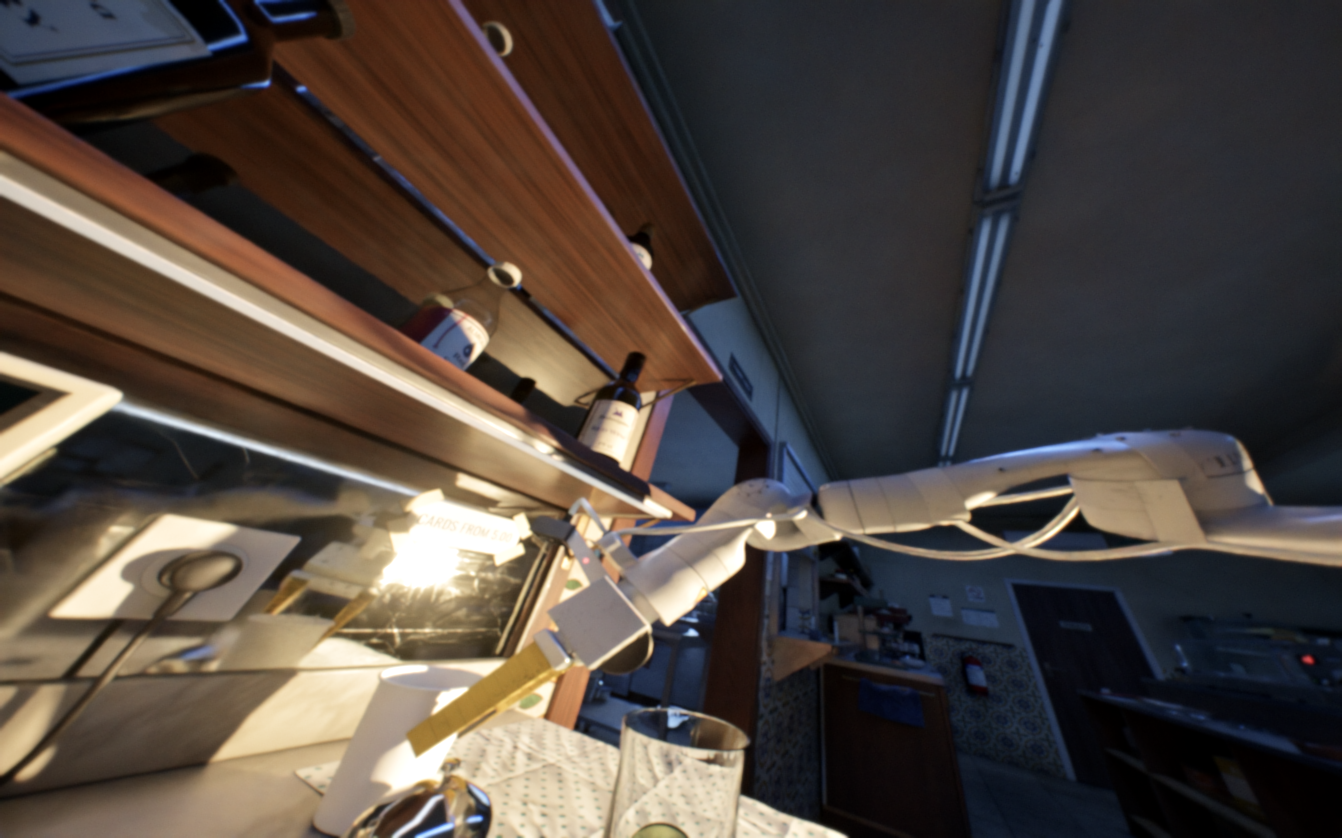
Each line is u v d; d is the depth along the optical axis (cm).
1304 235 131.5
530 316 61.5
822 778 186.5
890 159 128.0
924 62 105.5
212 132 32.7
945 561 446.3
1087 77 103.7
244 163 34.2
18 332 23.9
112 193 15.2
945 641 399.9
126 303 22.2
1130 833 225.4
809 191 141.1
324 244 38.6
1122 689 330.5
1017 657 369.5
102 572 24.2
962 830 158.9
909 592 441.6
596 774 34.5
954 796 165.6
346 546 36.9
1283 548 23.1
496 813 26.6
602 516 62.6
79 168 14.6
